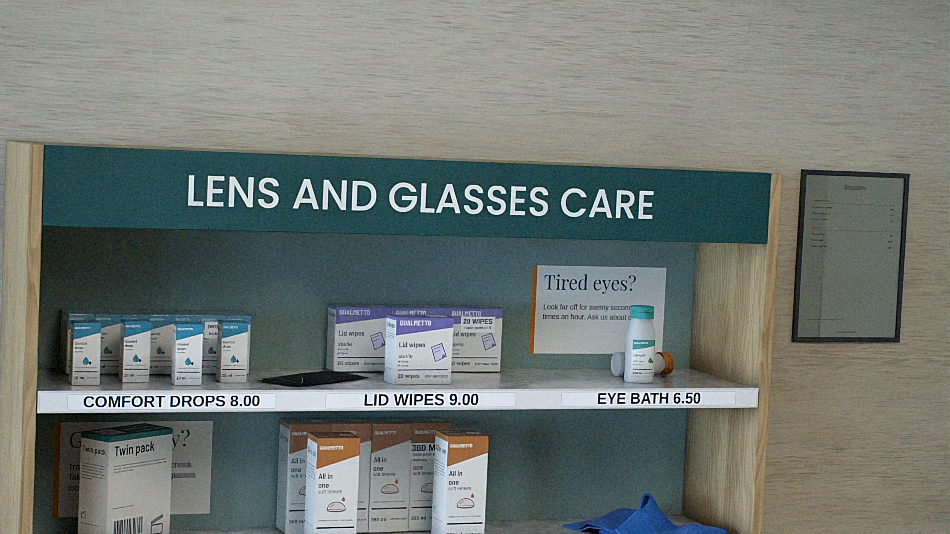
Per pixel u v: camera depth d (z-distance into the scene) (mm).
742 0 3437
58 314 3050
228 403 2894
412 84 3239
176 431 3130
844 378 3570
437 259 3260
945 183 3611
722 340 3325
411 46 3233
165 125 3102
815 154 3512
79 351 2869
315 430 3135
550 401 3074
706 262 3386
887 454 3615
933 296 3622
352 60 3200
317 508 3012
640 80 3381
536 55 3311
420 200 2973
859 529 3608
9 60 3010
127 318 3009
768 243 3186
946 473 3664
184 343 2918
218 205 2865
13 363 2887
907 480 3635
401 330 3036
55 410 2807
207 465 3152
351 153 3212
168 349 3035
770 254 3189
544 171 3040
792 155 3496
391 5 3215
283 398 2923
